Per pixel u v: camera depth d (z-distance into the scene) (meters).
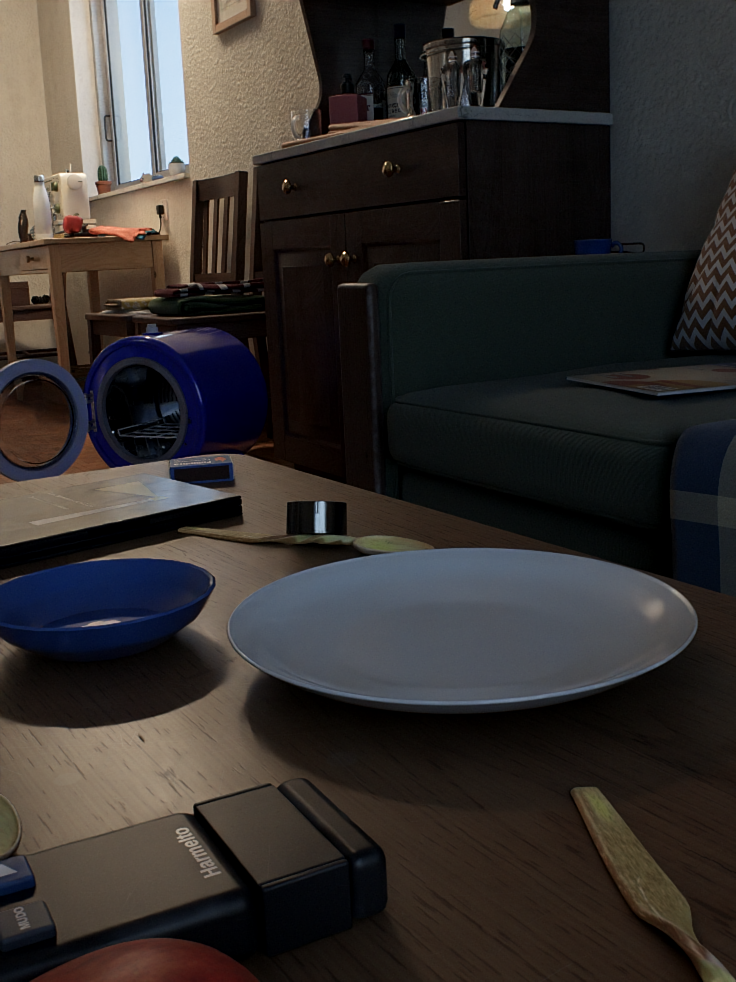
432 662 0.442
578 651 0.446
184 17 4.037
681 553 0.992
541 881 0.294
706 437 0.970
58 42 5.408
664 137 2.139
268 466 0.920
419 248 2.228
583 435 1.117
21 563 0.642
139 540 0.688
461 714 0.405
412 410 1.384
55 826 0.335
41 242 4.181
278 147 3.545
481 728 0.392
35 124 5.743
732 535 0.939
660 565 1.086
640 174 2.209
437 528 0.684
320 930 0.272
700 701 0.406
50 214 4.368
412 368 1.487
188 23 4.014
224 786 0.357
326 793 0.349
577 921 0.275
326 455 2.699
